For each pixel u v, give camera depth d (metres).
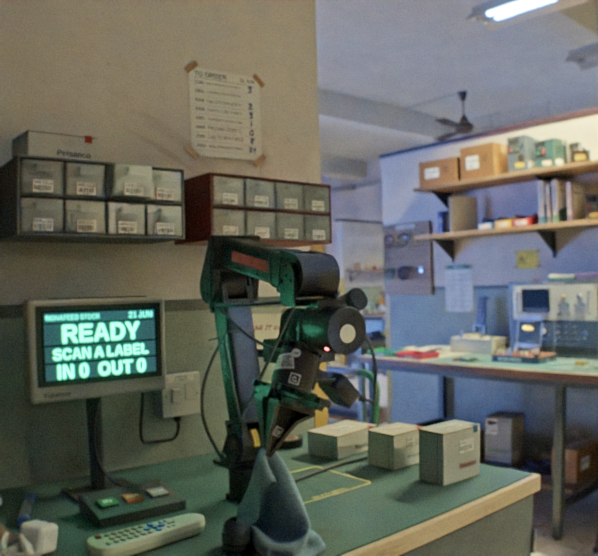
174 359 1.336
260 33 1.508
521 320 3.275
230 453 1.018
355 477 1.160
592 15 4.504
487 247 3.867
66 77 1.198
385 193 4.512
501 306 3.793
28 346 0.987
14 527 0.891
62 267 1.187
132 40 1.291
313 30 1.618
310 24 1.612
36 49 1.158
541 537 2.800
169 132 1.344
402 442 1.213
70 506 0.999
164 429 1.314
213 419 1.392
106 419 1.232
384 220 4.522
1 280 1.111
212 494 1.076
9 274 1.121
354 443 1.326
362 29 5.243
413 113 7.850
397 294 4.405
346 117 7.100
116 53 1.267
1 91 1.115
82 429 1.199
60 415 1.172
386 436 1.211
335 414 4.969
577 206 3.274
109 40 1.257
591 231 3.346
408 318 4.357
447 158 3.814
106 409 1.233
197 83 1.389
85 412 1.204
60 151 1.067
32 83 1.153
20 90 1.138
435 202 4.172
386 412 4.998
